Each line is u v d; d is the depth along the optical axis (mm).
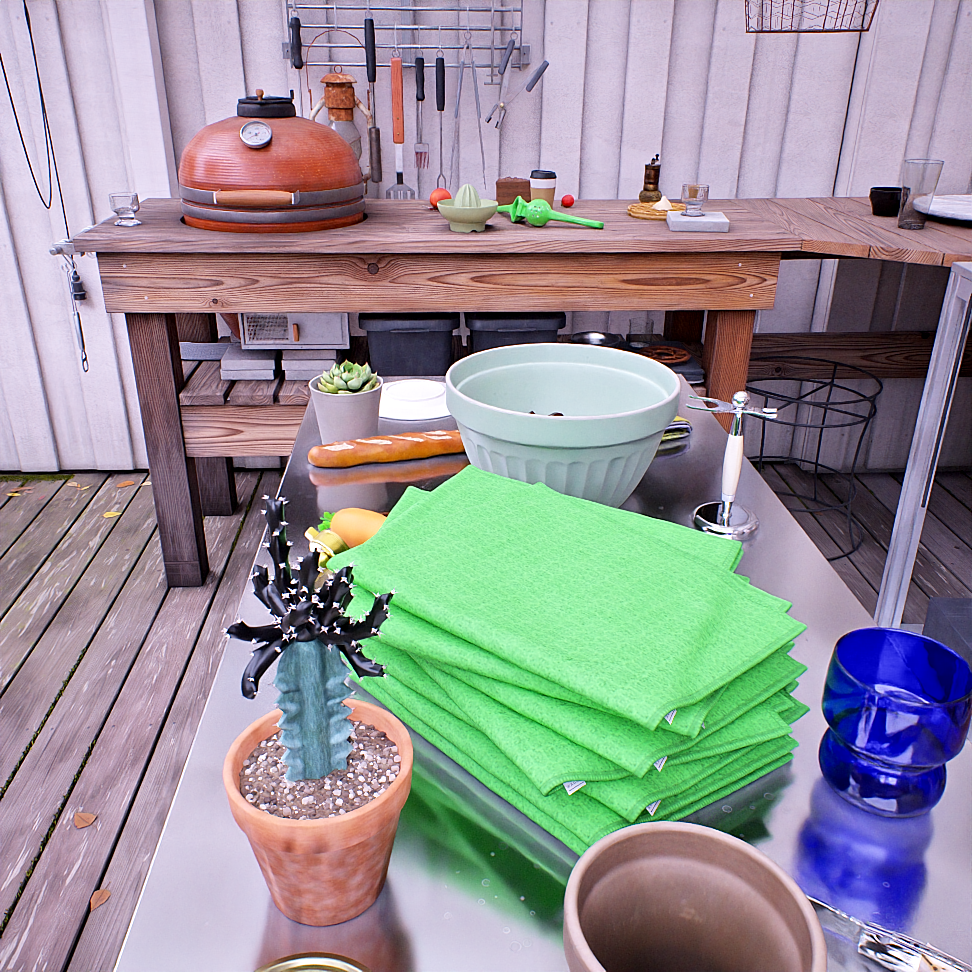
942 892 564
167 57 2602
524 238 2082
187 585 2450
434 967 513
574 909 427
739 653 616
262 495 2957
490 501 766
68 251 2064
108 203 2752
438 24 2601
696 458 1148
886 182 2716
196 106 2656
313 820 484
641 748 558
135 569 2537
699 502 1037
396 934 532
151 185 2624
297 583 492
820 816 616
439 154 2741
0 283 2810
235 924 538
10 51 2579
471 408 902
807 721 702
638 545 722
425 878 567
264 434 2299
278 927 536
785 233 2149
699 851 474
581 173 2785
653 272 2140
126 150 2674
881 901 557
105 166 2710
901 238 2092
